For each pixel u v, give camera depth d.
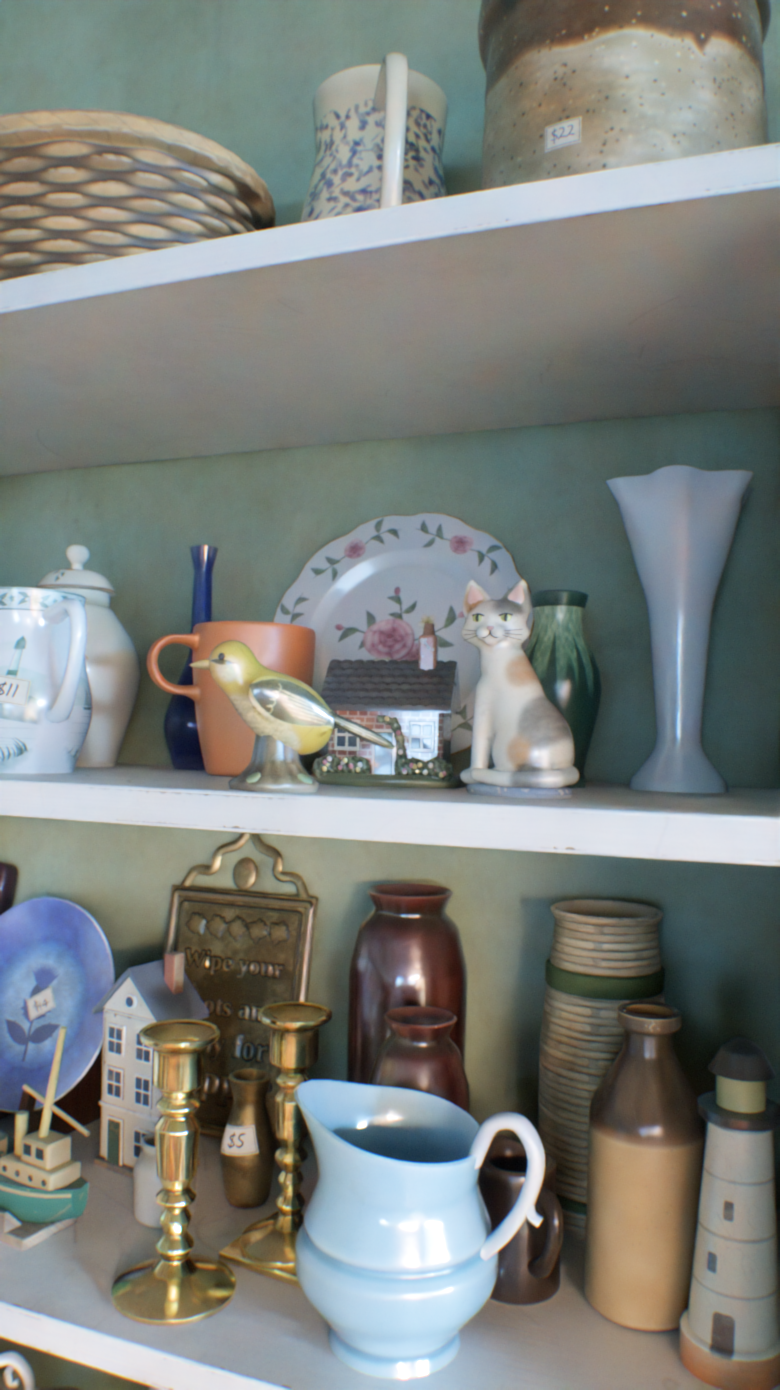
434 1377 0.458
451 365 0.609
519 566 0.723
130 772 0.658
